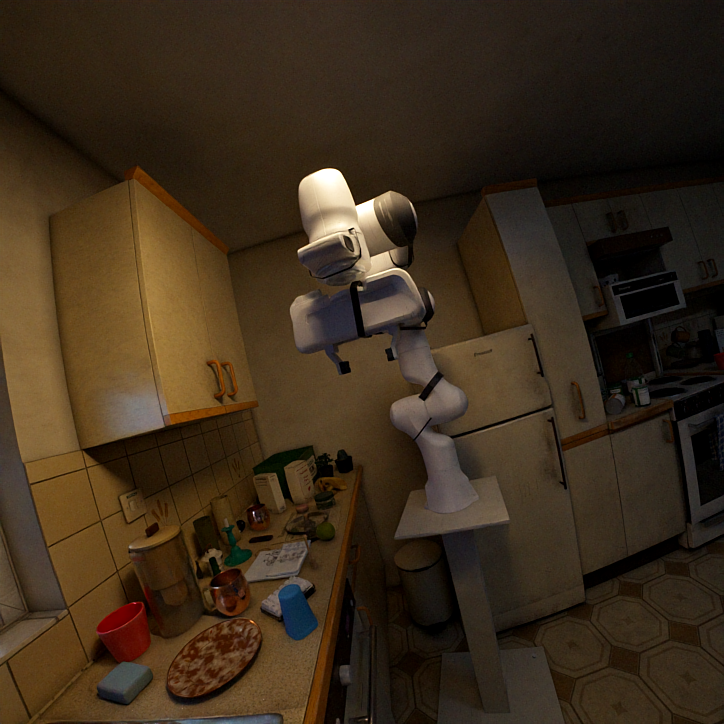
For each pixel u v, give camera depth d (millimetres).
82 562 590
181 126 907
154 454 954
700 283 1569
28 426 563
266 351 1908
